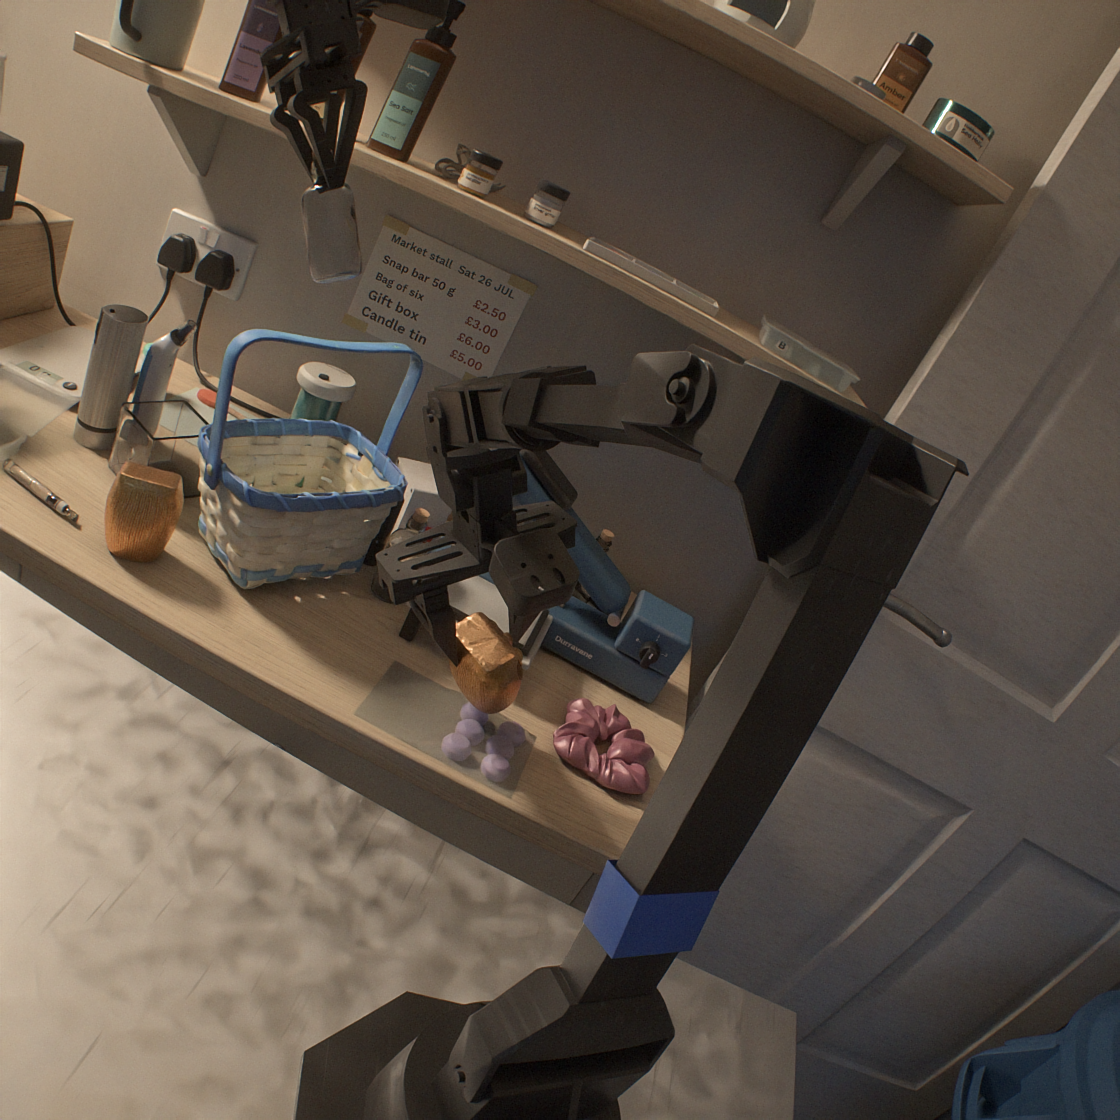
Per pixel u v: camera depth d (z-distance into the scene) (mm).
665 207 917
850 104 681
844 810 1110
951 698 1005
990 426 840
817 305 946
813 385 248
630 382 315
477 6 820
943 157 688
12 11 869
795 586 275
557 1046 344
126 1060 391
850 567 273
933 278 905
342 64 478
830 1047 1369
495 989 555
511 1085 350
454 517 615
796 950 1252
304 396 880
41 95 916
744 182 888
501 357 1035
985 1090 1023
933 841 1120
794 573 274
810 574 270
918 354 953
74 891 451
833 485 260
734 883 1200
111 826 501
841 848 1142
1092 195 701
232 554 724
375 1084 428
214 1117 392
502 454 559
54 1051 372
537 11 817
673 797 311
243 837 552
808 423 260
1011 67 766
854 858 1148
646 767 842
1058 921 1160
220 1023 439
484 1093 349
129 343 755
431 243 971
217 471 690
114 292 1048
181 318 1058
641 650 881
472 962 564
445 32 723
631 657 908
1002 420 834
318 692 702
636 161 894
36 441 769
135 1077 386
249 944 490
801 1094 1443
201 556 764
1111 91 650
